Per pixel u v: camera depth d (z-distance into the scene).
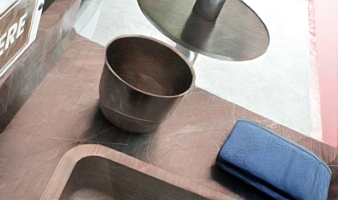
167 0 1.381
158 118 0.516
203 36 1.303
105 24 2.337
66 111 0.521
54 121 0.504
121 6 2.512
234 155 0.527
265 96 2.367
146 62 0.571
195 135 0.566
